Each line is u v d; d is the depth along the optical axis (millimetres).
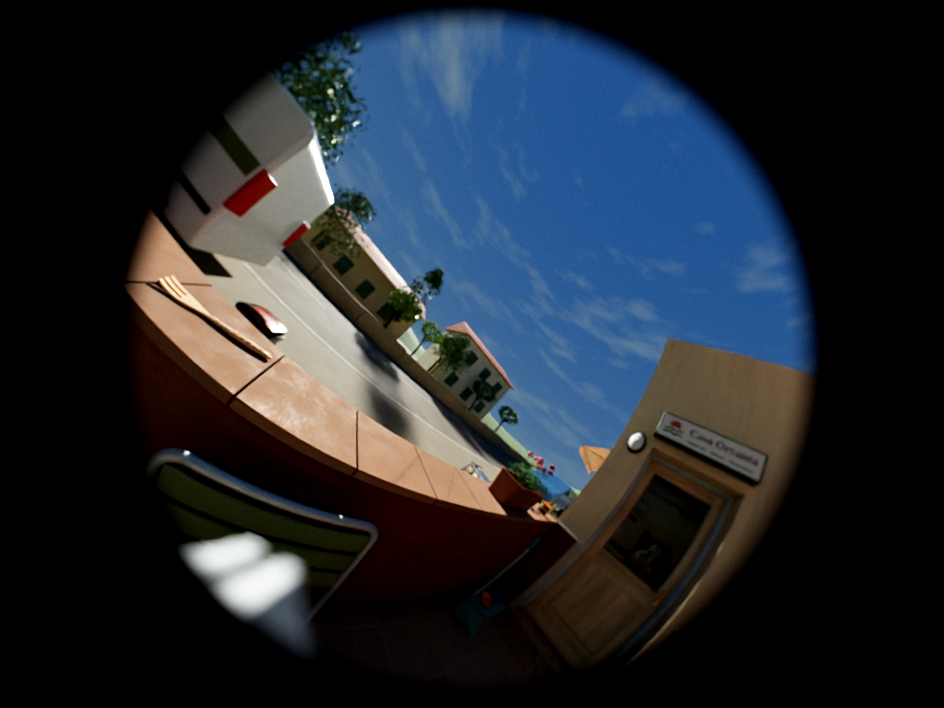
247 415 242
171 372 163
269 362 374
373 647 380
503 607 1041
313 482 349
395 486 443
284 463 308
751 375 1051
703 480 1025
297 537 233
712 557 582
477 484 942
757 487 612
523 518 954
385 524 487
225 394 216
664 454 1328
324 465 356
